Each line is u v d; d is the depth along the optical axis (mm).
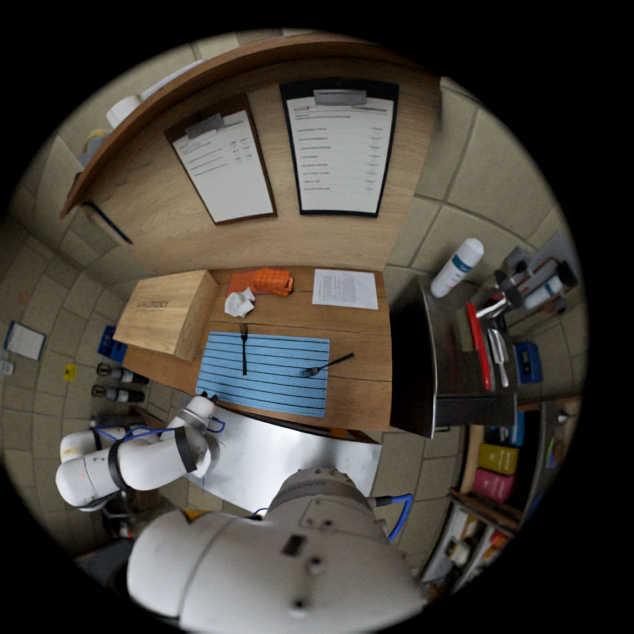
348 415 417
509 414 246
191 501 1038
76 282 783
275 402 467
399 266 536
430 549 448
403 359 566
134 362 640
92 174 172
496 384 277
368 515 50
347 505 57
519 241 177
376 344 471
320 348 500
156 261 687
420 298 463
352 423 407
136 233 498
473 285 450
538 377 318
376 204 320
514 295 238
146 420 1374
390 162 215
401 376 564
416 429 388
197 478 488
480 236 268
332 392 449
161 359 608
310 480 87
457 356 349
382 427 384
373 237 432
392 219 353
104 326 1127
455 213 259
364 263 546
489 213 192
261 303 603
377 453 426
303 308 563
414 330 501
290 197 369
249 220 459
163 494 1082
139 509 1006
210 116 158
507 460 346
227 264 686
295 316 557
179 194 360
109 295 1140
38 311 482
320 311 547
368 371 449
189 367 566
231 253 617
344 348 488
